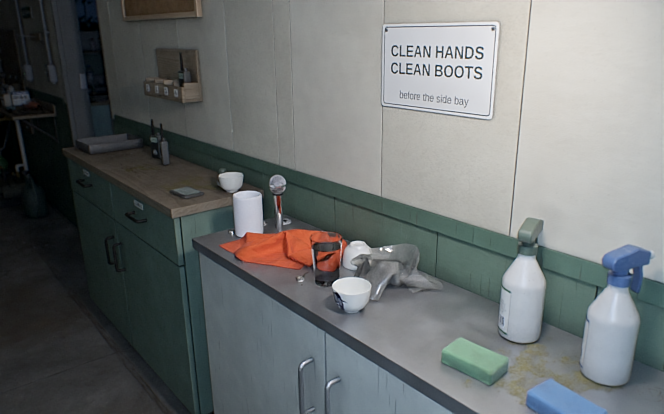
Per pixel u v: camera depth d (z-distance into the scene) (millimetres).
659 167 936
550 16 1030
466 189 1264
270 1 1706
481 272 1279
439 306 1244
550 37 1038
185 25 2180
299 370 1266
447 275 1363
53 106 4039
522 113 1115
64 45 3672
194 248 1667
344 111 1540
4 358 2560
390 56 1356
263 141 1904
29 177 4485
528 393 900
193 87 2159
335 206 1661
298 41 1637
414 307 1240
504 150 1165
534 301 1059
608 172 1004
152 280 2074
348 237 1642
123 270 2311
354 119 1514
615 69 959
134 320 2372
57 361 2535
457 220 1299
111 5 2758
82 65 3782
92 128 3918
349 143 1551
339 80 1530
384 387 1094
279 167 1845
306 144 1711
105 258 2533
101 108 4038
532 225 1044
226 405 1757
